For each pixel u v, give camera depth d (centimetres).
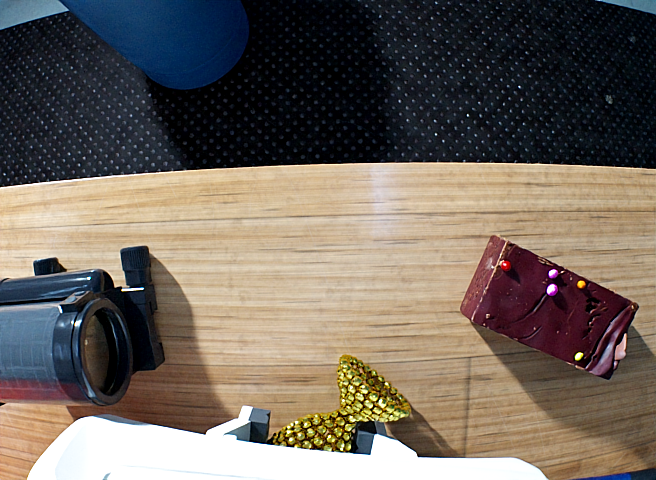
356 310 22.5
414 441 22.6
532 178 22.5
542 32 115.6
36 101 115.8
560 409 22.6
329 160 116.0
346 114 115.8
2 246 22.5
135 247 21.0
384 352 22.5
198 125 115.9
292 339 22.5
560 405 22.6
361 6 115.6
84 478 11.7
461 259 22.5
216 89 115.8
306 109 115.9
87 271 19.3
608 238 22.5
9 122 115.8
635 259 22.5
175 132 115.9
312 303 22.5
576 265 22.5
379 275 22.5
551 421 22.6
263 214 22.5
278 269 22.5
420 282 22.5
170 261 22.5
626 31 115.6
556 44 115.7
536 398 22.6
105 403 16.2
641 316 22.5
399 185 22.5
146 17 70.9
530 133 115.9
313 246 22.5
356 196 22.5
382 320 22.5
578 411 22.6
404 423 22.6
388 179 22.5
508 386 22.6
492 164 22.4
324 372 22.6
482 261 21.9
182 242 22.5
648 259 22.5
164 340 22.5
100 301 17.4
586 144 116.0
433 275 22.5
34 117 115.8
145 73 115.7
